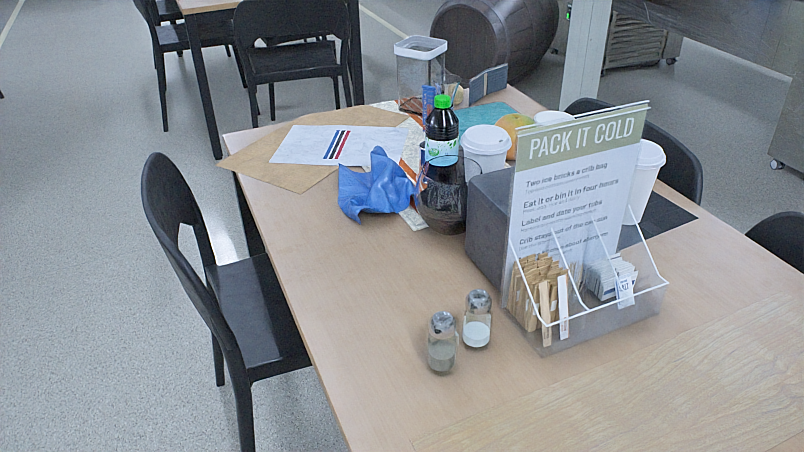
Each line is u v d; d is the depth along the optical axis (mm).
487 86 1610
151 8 3255
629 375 800
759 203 2494
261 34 2463
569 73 2676
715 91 3527
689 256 1015
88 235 2399
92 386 1742
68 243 2355
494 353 842
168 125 3270
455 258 1026
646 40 3709
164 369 1795
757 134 3040
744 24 2648
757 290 938
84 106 3536
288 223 1125
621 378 796
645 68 3864
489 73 1596
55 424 1628
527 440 720
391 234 1089
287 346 1246
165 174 1286
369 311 920
